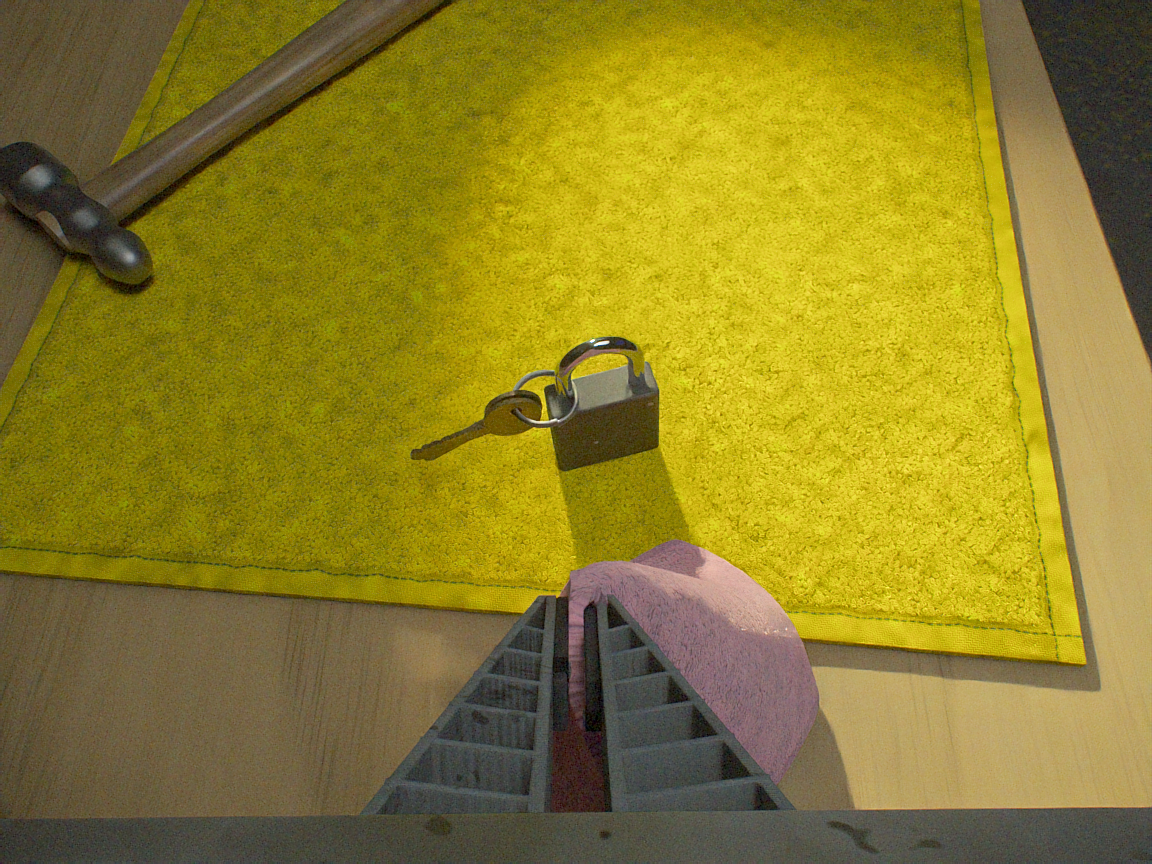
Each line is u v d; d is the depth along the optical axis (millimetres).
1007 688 327
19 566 372
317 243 449
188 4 550
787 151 460
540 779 101
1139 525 354
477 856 51
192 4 550
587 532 363
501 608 350
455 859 50
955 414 379
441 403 398
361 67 511
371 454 387
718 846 51
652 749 107
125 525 378
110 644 357
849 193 443
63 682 350
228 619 359
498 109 487
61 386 416
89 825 54
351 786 325
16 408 411
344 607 358
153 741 337
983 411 379
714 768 110
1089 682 326
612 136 473
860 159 454
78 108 517
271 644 353
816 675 334
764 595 313
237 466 389
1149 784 309
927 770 315
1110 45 1806
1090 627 336
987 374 388
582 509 368
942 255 421
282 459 389
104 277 447
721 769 110
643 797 97
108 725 341
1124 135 1683
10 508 386
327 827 53
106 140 502
